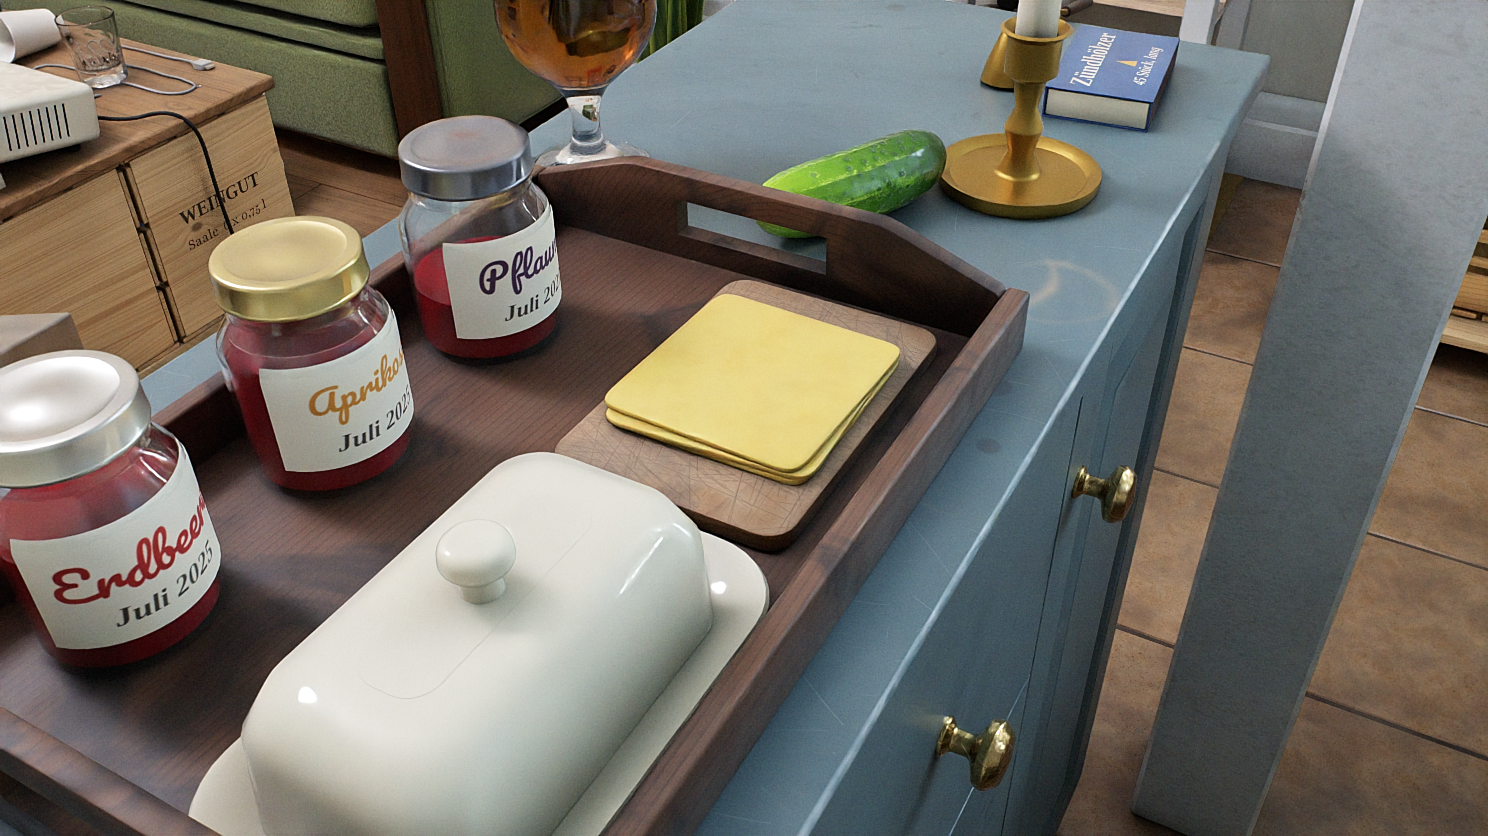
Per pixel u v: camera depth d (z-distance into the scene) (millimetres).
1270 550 1122
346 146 2737
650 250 670
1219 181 923
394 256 616
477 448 541
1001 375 579
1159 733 1306
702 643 442
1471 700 1511
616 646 389
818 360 559
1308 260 966
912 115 811
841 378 548
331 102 2501
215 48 2583
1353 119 896
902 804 572
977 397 552
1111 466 866
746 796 408
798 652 435
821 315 602
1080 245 679
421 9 2232
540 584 390
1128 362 804
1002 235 689
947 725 603
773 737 426
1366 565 1691
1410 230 918
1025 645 753
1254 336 2118
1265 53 2440
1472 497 1794
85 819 357
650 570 404
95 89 1943
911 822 603
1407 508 1778
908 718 532
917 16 947
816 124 802
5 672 446
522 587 389
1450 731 1476
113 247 1827
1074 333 613
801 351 565
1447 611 1624
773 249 643
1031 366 592
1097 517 879
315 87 2500
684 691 419
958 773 678
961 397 528
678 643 426
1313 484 1066
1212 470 1849
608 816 377
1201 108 813
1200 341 2109
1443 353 2072
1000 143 765
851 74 864
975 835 799
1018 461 538
